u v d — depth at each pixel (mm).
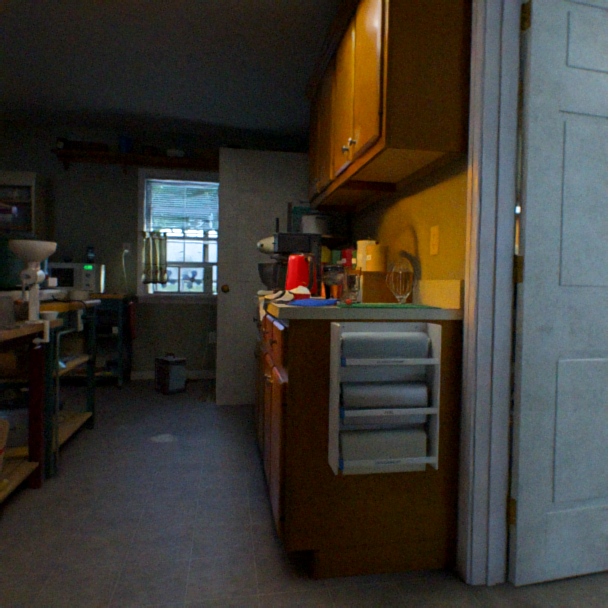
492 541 1550
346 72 1991
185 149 4717
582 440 1591
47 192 4504
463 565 1581
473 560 1552
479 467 1547
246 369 3767
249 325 3761
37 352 2189
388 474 1602
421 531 1629
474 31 1551
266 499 2143
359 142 1780
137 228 4657
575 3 1540
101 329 4330
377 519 1599
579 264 1567
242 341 3755
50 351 2312
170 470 2451
